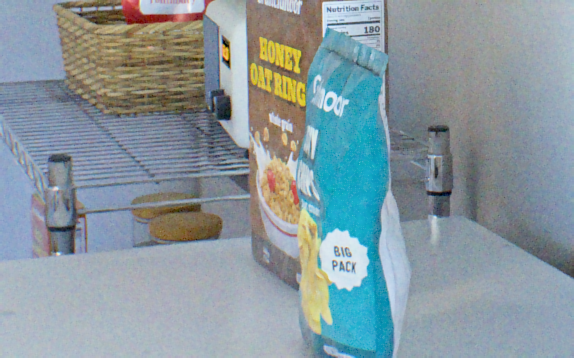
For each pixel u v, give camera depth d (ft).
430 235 5.617
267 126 5.119
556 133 5.561
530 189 5.782
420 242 5.526
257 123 5.206
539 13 5.643
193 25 6.948
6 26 10.124
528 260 5.291
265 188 5.171
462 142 6.356
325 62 4.297
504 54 5.939
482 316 4.704
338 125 4.038
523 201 5.843
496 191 6.066
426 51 6.673
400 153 6.196
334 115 4.068
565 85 5.478
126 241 10.515
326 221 4.056
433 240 5.550
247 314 4.742
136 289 5.004
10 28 10.133
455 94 6.400
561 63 5.499
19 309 4.810
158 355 4.387
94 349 4.442
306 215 4.242
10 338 4.542
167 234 7.402
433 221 5.809
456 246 5.470
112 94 6.891
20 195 10.253
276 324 4.647
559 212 5.568
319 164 4.082
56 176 5.637
